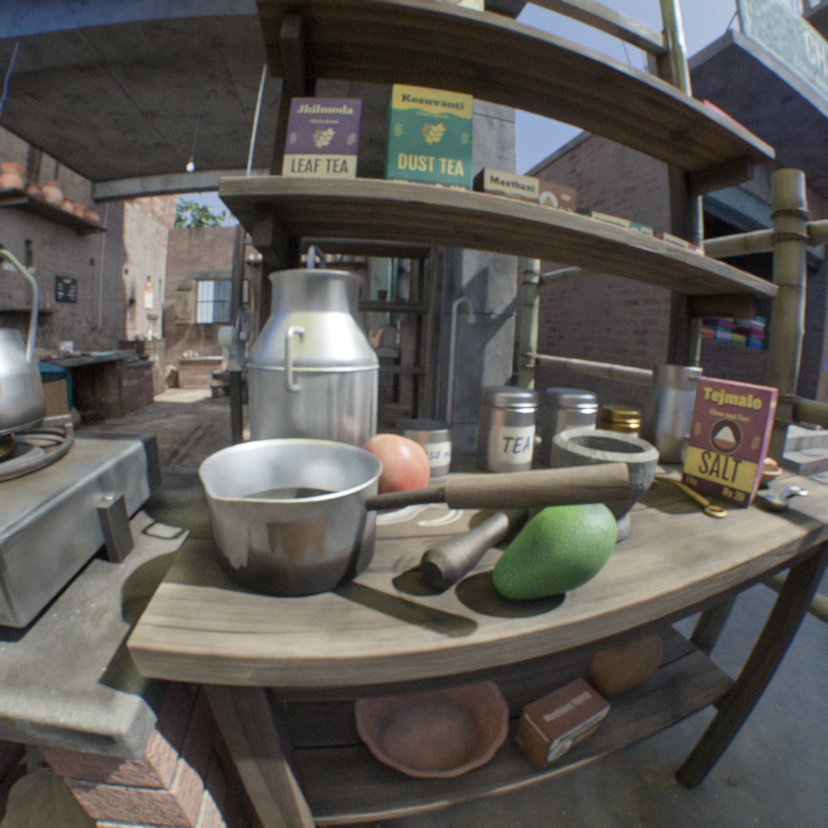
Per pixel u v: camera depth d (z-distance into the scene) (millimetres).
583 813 526
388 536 352
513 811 554
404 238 558
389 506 265
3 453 292
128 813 199
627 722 506
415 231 516
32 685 163
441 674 217
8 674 164
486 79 489
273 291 423
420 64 462
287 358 353
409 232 523
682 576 265
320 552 248
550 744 423
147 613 204
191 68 1938
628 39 603
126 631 243
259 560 240
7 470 253
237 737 236
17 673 167
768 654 454
